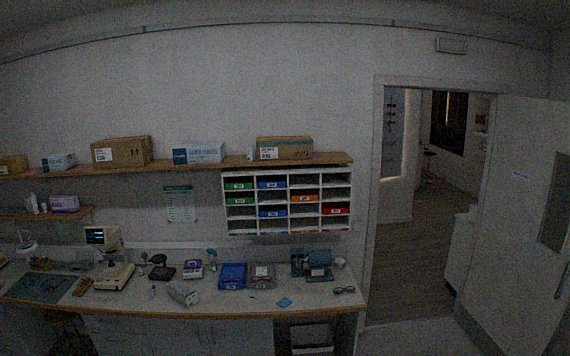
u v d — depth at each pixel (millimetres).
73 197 1874
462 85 1935
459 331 2444
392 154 4324
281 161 1804
